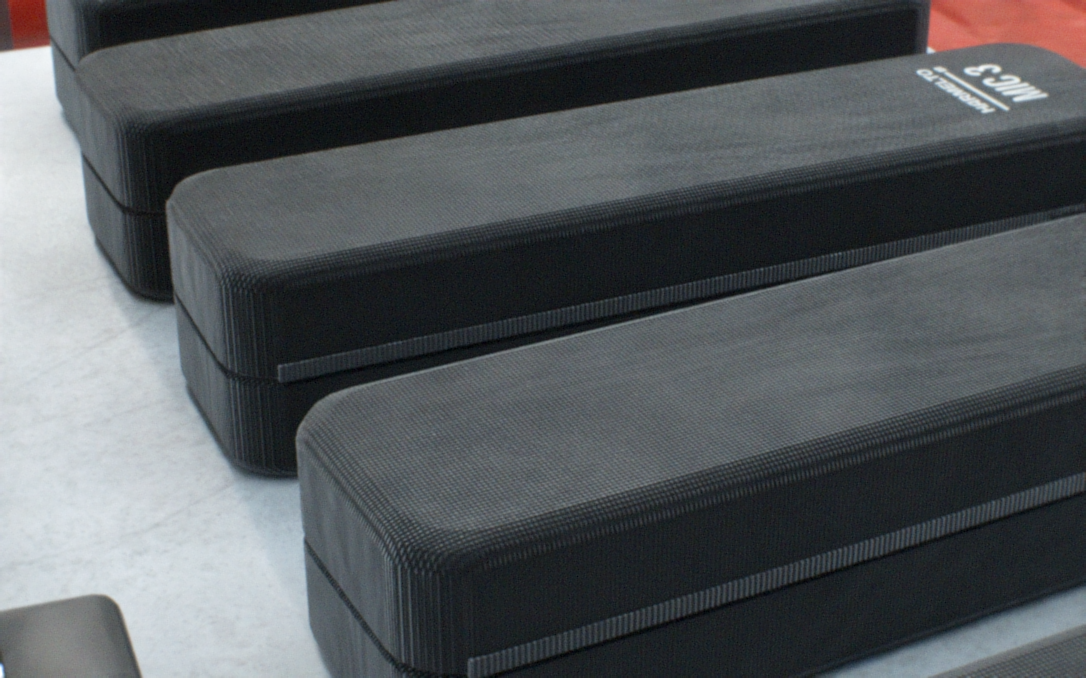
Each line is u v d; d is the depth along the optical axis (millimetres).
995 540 481
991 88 639
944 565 477
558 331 566
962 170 600
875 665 480
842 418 457
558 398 466
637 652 443
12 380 604
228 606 502
